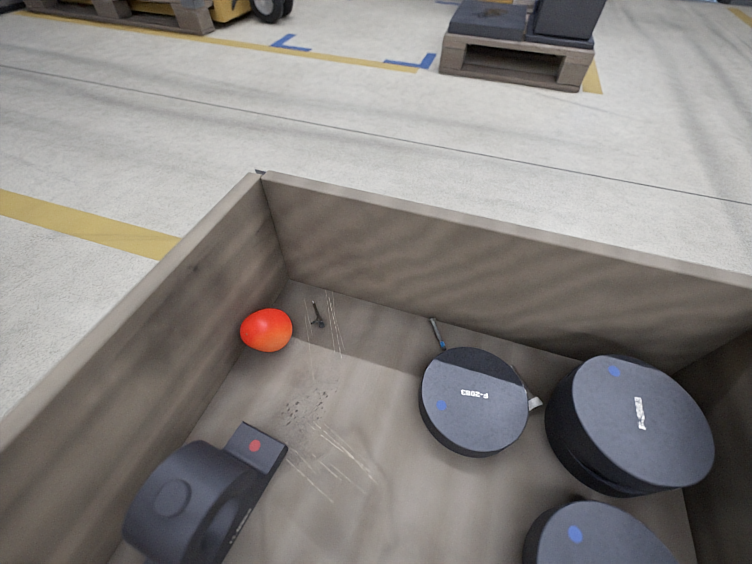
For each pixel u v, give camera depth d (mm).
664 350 407
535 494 372
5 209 866
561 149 1114
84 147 1058
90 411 267
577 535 298
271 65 1518
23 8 1989
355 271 482
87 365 255
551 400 405
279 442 380
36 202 886
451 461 391
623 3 2389
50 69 1435
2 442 217
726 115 1300
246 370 456
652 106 1336
